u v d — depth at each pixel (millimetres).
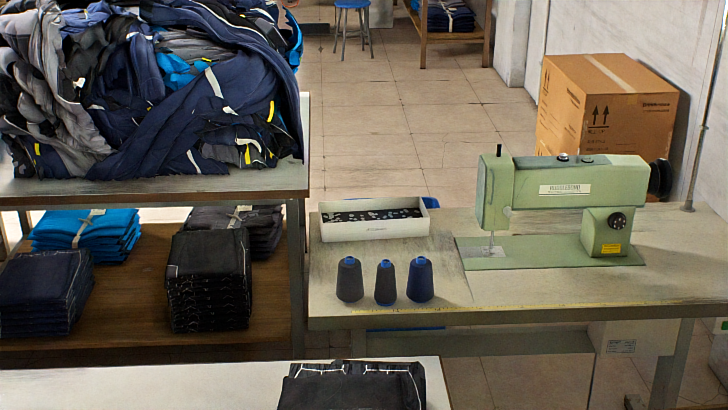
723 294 1931
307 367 1600
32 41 2305
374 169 4498
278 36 2739
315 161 4605
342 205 2279
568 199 2009
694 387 2772
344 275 1864
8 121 2400
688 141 3248
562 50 4904
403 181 4348
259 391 1686
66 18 2547
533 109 5413
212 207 3382
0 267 3253
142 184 2521
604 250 2077
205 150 2533
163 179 2556
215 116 2418
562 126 3467
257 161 2594
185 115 2401
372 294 1936
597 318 1895
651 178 2012
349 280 1866
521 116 5287
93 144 2401
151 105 2435
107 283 3101
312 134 4998
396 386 1531
